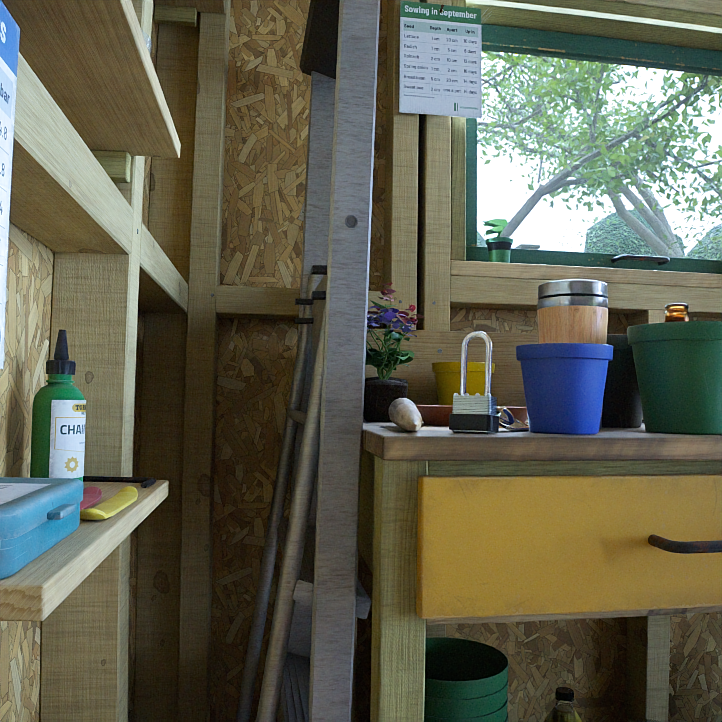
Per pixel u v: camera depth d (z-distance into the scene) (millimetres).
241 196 1236
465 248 1213
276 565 1209
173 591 1137
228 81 1245
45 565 324
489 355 680
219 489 1203
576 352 669
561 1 1265
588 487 647
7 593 288
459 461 651
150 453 1145
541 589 635
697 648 1309
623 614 665
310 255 1140
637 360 757
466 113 1209
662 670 1218
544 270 1230
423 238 1212
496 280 1215
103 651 647
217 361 1214
